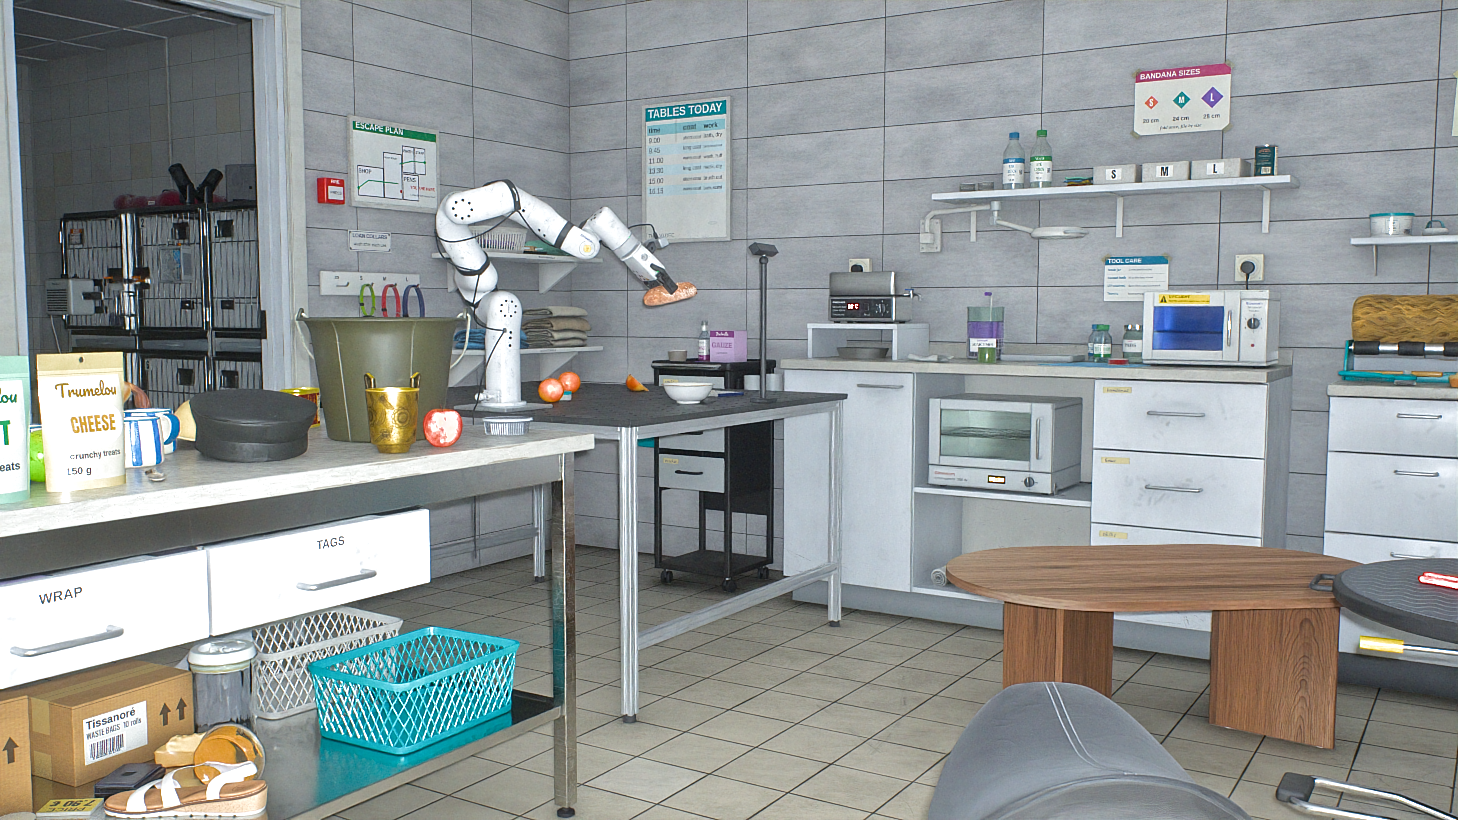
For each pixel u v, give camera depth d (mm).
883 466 4215
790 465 4410
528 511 5319
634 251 3454
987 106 4421
